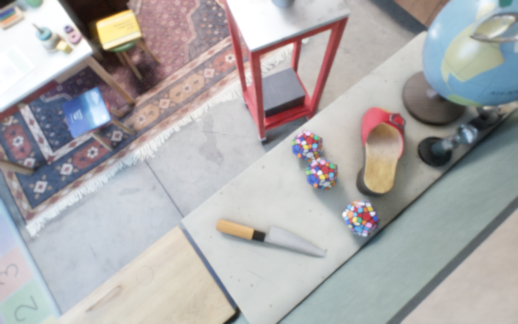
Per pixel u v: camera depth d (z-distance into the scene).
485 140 0.676
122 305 1.072
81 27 1.851
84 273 1.537
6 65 1.316
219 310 1.048
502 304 0.211
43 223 1.633
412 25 1.899
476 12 0.459
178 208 1.615
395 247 0.487
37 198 1.677
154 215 1.611
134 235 1.583
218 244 0.656
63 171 1.720
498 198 0.365
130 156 1.725
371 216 0.589
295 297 0.614
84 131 1.429
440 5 1.507
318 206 0.670
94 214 1.632
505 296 0.216
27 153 1.770
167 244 1.130
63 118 1.831
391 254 0.471
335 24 0.899
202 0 2.062
